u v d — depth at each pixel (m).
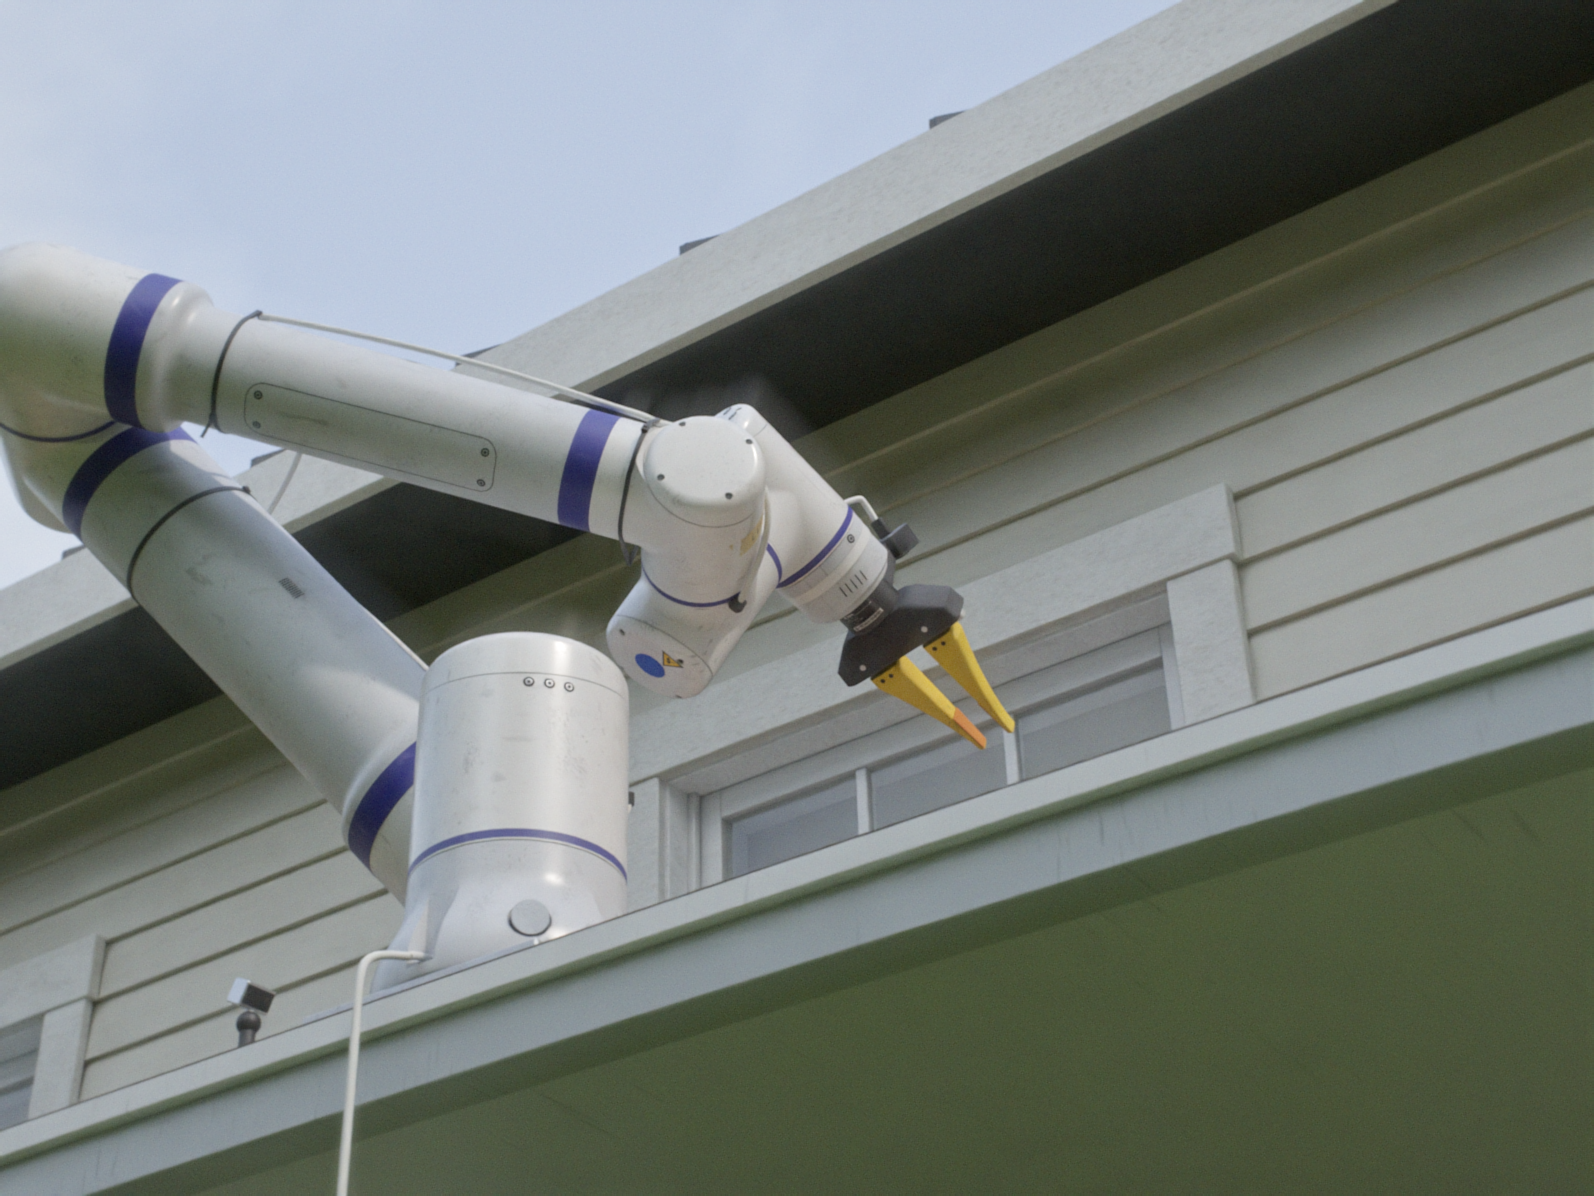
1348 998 1.717
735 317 3.535
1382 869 1.565
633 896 3.566
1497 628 1.380
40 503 2.282
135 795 4.397
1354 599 3.120
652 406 3.759
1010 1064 1.796
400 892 2.046
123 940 4.240
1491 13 3.167
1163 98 3.215
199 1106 1.799
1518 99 3.290
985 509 3.534
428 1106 1.714
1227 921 1.619
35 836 4.512
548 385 2.135
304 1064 1.759
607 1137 1.887
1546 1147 1.935
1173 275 3.533
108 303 2.109
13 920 4.427
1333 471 3.223
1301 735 1.430
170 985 4.114
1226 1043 1.774
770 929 1.580
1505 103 3.295
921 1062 1.790
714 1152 1.916
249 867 4.125
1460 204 3.299
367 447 2.102
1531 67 3.244
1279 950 1.655
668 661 2.165
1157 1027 1.750
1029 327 3.631
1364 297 3.310
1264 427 3.319
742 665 3.677
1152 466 3.401
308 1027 1.759
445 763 1.857
